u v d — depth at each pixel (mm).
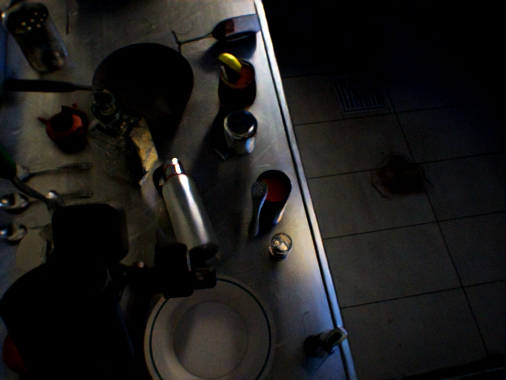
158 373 696
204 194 917
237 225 889
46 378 229
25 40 944
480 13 2242
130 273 352
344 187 1925
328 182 1933
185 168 942
